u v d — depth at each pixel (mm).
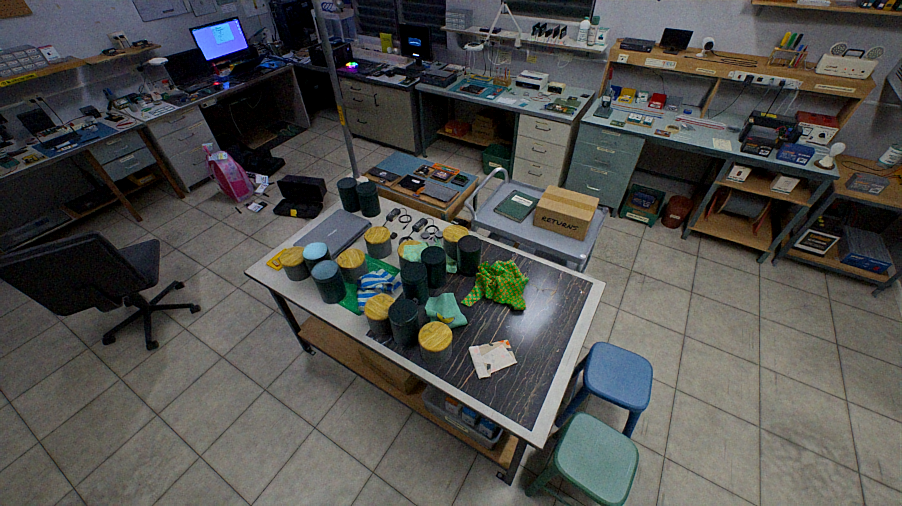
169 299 2562
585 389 1633
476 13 3302
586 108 3108
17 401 2057
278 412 1984
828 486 1691
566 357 1374
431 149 3996
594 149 2815
